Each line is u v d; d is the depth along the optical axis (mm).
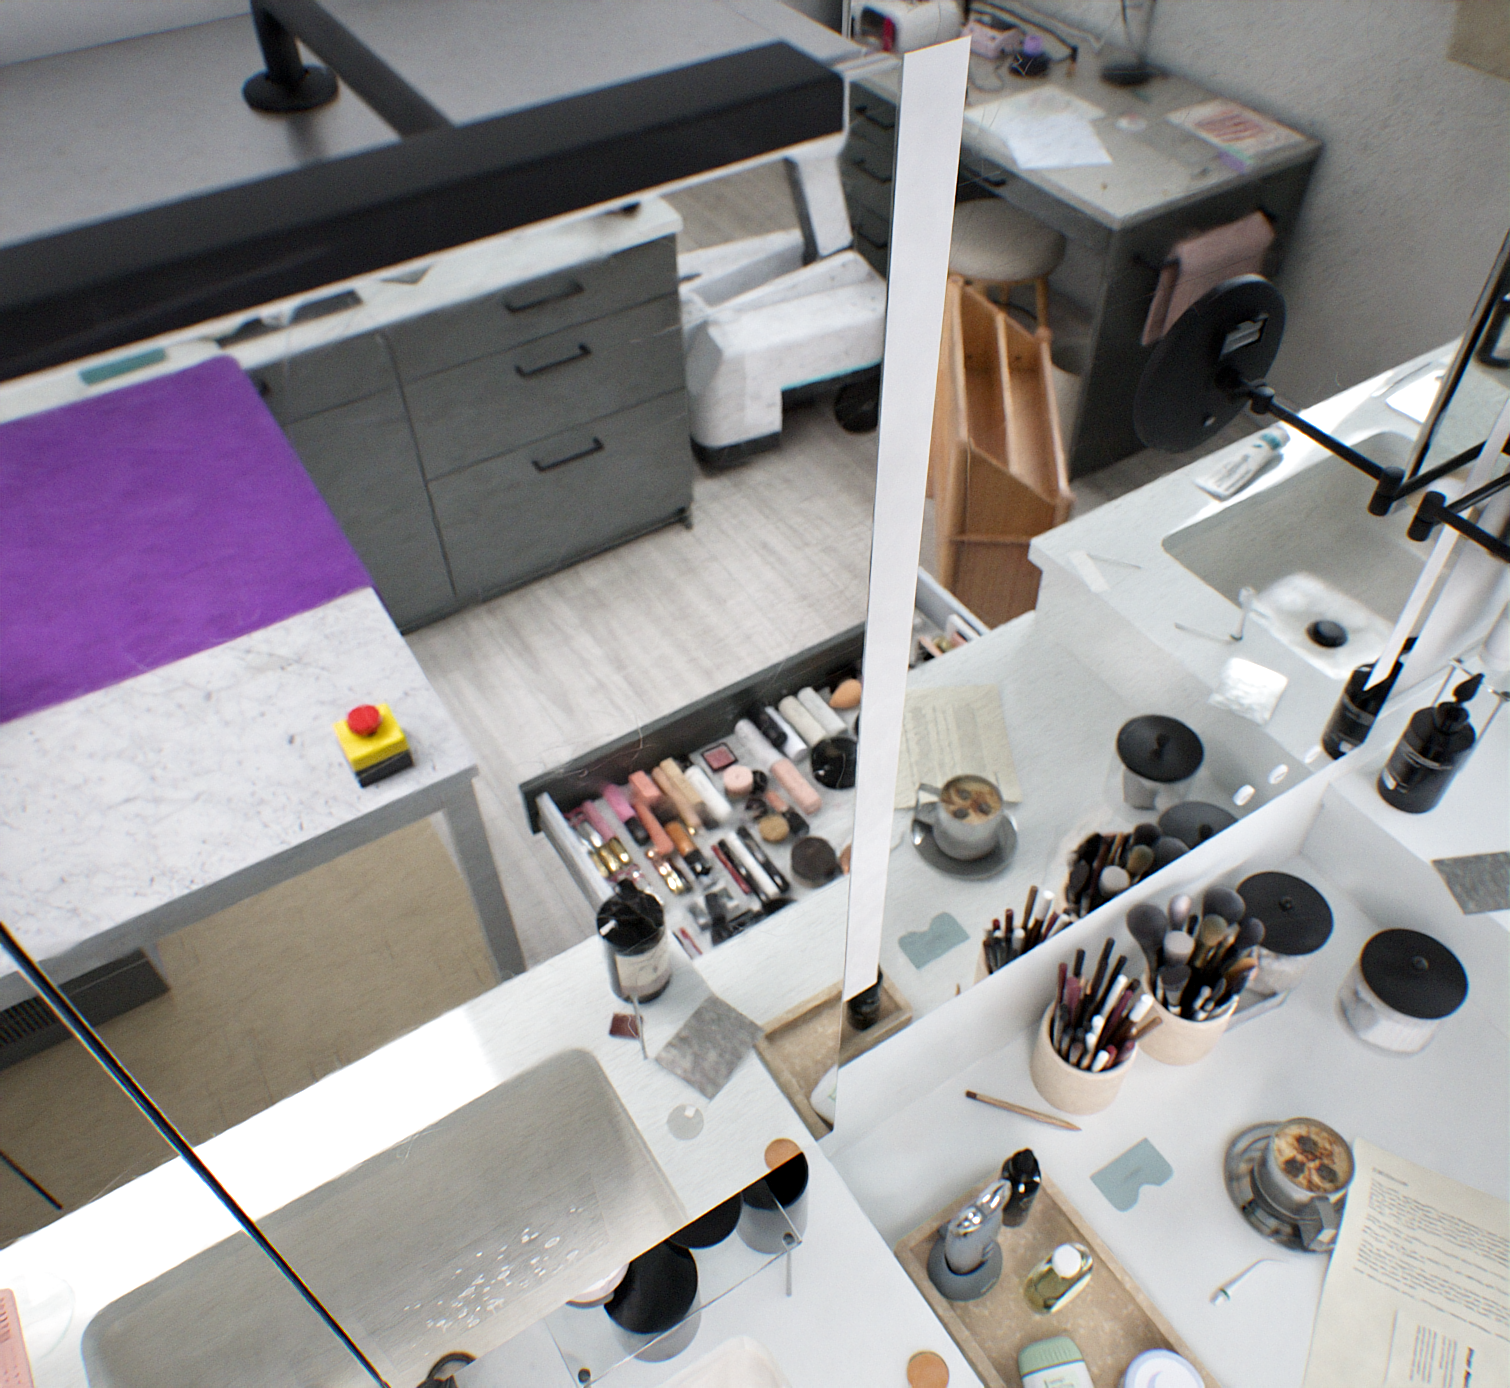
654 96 260
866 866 929
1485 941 1398
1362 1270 1256
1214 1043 1393
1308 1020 1445
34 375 215
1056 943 1316
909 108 522
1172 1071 1406
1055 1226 1284
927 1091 1388
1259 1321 1229
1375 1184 1311
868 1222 1149
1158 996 1360
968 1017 1310
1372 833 1455
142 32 385
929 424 655
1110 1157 1341
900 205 552
